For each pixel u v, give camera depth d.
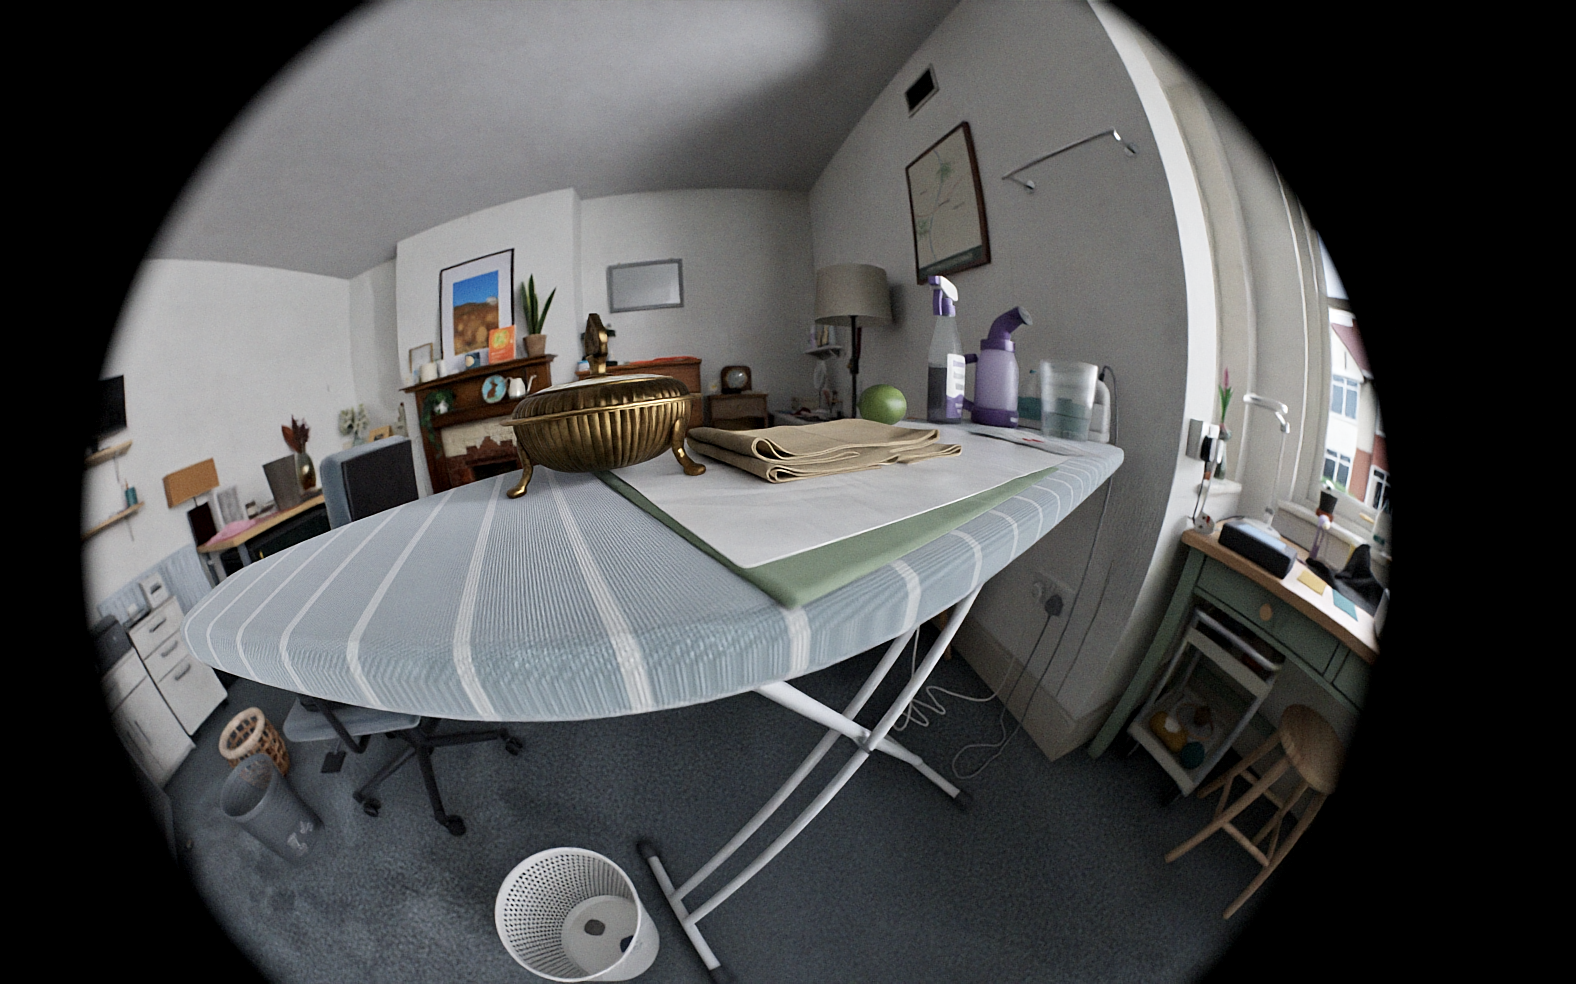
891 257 1.415
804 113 1.202
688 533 0.159
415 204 1.320
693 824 0.767
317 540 0.180
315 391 1.756
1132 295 0.442
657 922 0.520
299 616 0.091
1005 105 0.471
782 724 1.075
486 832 0.665
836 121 1.247
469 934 0.393
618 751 0.981
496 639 0.092
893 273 1.439
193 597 0.652
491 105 0.782
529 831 0.698
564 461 0.221
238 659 0.070
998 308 0.895
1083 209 0.460
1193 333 0.337
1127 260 0.415
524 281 2.026
